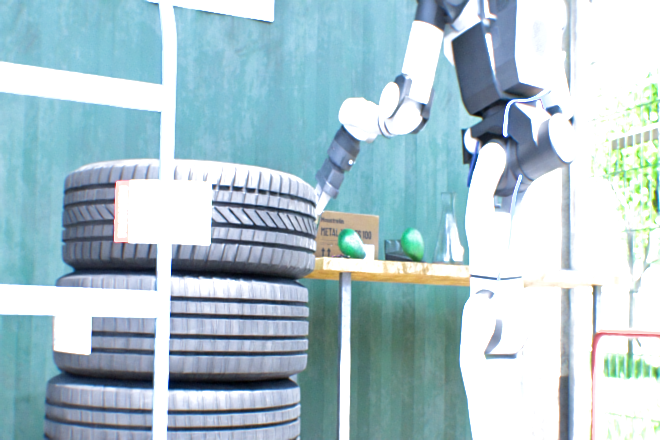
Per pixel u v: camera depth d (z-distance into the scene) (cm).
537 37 251.2
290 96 347.4
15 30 309.1
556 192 405.0
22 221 307.8
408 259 299.7
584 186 399.6
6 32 308.4
